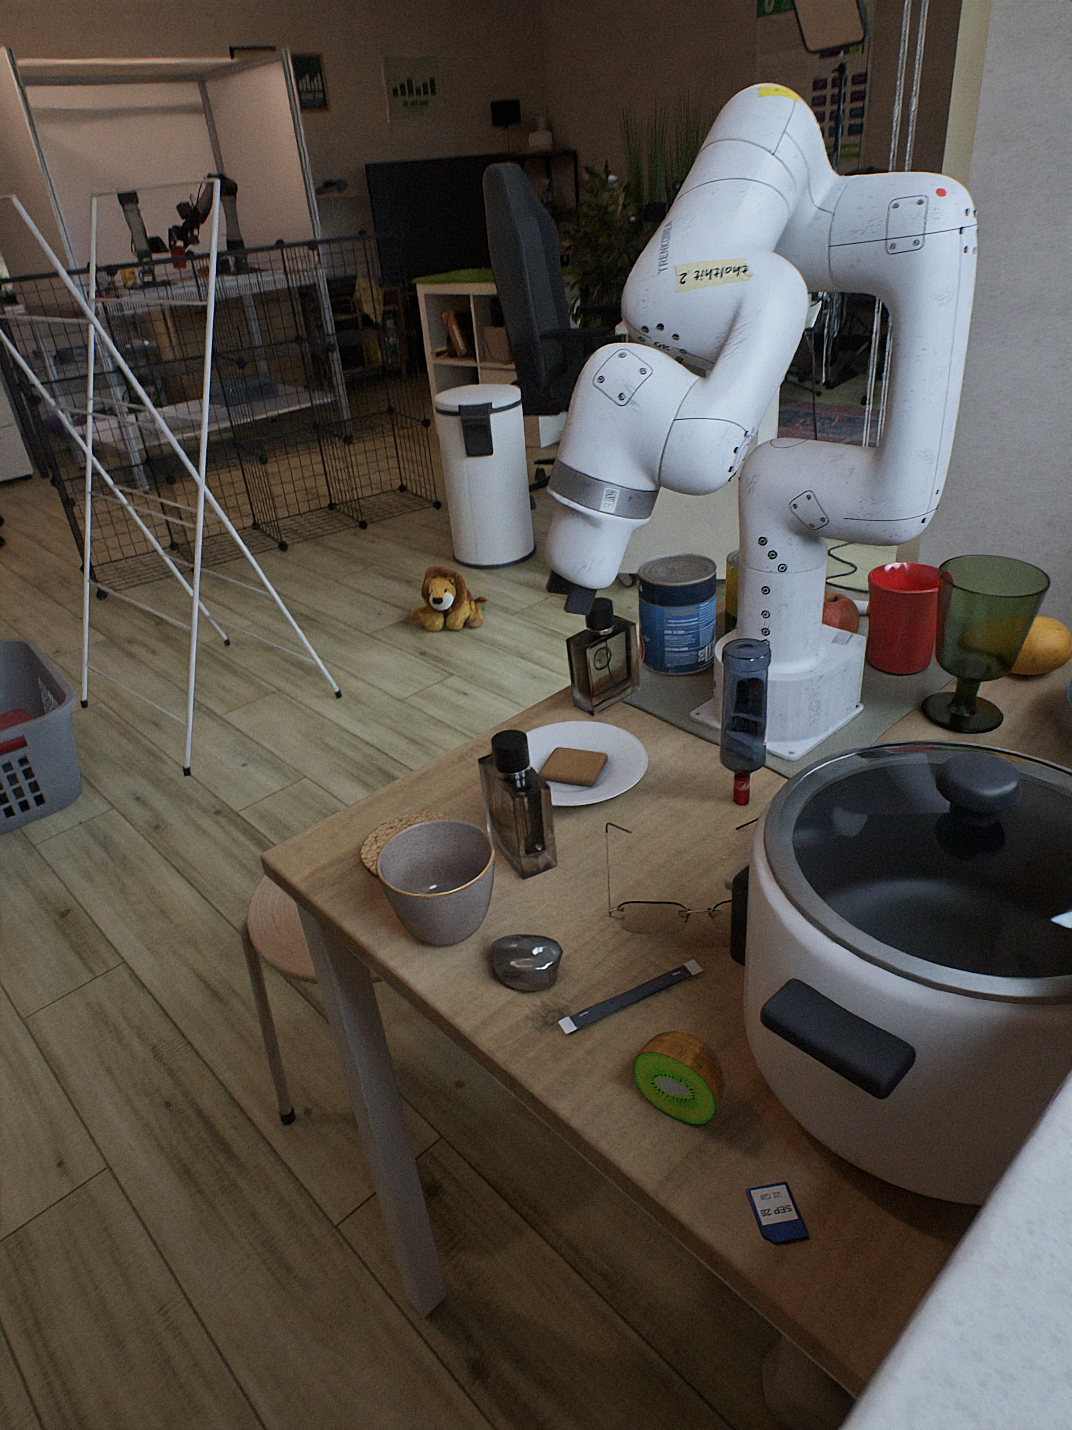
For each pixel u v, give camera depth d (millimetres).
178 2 5435
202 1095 1502
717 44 6205
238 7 5659
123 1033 1629
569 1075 603
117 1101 1506
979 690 972
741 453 612
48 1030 1650
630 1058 610
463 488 3266
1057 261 1232
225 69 4819
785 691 873
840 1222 506
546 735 936
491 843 707
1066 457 1320
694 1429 1052
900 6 5344
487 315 4770
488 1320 1171
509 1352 1137
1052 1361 200
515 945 674
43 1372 1162
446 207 6813
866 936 450
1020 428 1349
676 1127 564
